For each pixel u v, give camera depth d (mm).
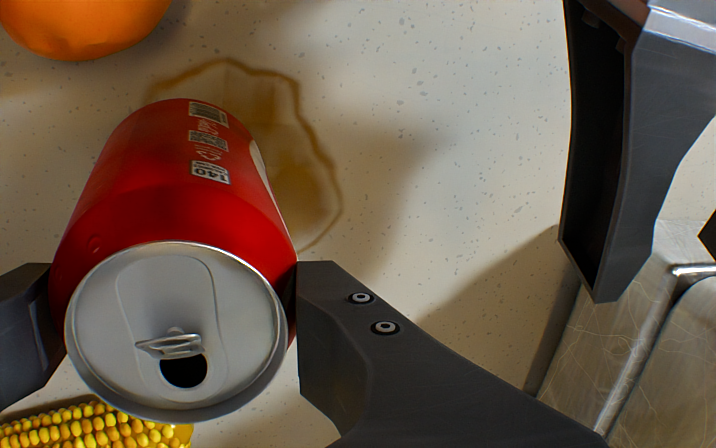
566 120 252
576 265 151
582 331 273
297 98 213
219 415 131
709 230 174
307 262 133
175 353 119
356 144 229
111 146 159
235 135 174
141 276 113
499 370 317
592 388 262
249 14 193
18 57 173
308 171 228
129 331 117
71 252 112
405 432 71
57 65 180
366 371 89
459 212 258
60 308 115
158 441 221
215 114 183
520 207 267
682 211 306
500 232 270
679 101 96
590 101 122
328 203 237
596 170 139
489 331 299
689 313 205
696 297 205
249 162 158
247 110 210
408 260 262
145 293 115
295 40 203
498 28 222
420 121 232
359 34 208
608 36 109
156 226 111
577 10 104
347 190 237
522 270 286
